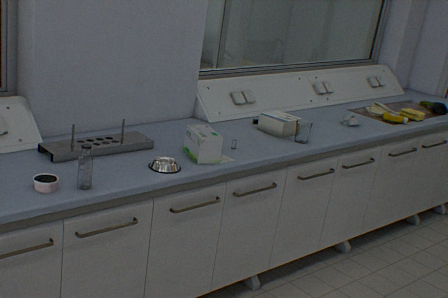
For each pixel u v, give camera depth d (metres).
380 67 4.653
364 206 3.812
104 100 3.057
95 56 2.928
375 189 3.822
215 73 3.716
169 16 3.124
